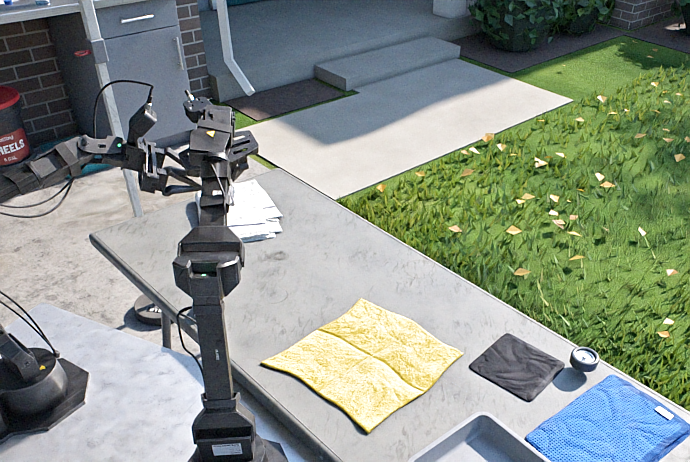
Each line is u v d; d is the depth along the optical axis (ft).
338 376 4.461
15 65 11.466
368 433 4.089
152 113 3.966
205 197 3.593
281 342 4.729
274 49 15.557
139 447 4.137
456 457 3.973
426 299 5.207
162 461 4.061
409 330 4.876
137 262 5.416
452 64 16.925
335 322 4.902
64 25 10.981
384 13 18.398
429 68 16.611
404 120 14.001
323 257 5.603
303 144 12.849
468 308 5.140
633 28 20.268
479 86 15.777
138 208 7.738
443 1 18.161
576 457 3.990
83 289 9.008
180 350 8.148
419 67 16.550
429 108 14.579
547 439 4.092
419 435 4.106
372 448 4.009
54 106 12.253
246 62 14.768
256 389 4.372
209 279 3.275
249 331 4.808
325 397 4.305
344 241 5.815
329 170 12.053
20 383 4.152
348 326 4.876
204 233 3.489
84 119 12.236
